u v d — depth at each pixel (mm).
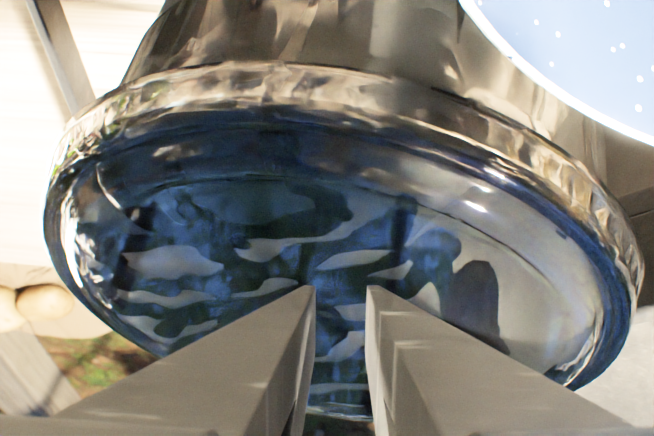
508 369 119
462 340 128
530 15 138
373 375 147
